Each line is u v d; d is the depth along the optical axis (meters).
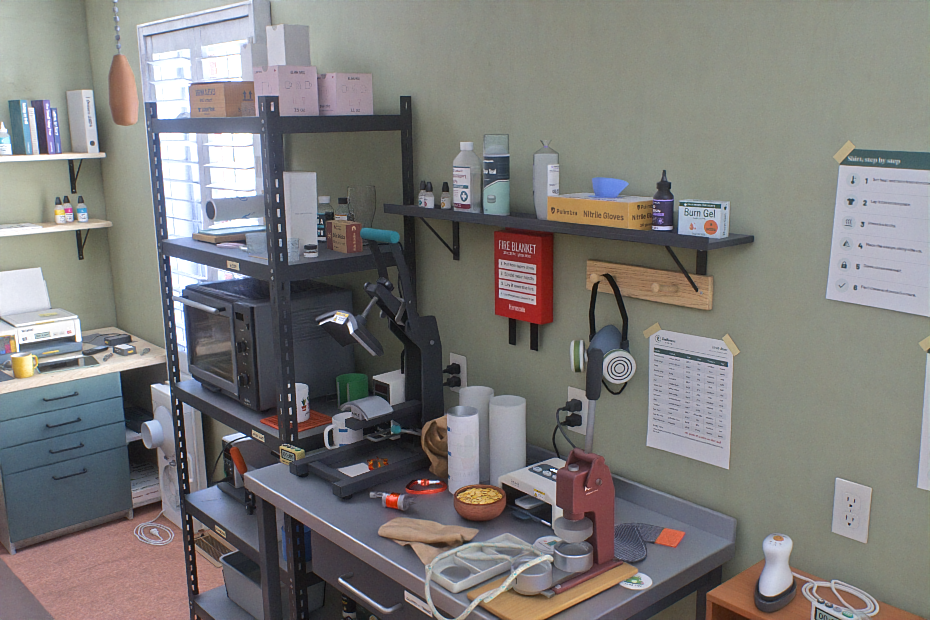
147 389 4.350
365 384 2.684
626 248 2.055
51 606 3.382
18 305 4.256
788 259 1.755
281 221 2.317
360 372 2.984
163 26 3.577
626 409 2.129
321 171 2.977
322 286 2.817
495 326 2.438
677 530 1.959
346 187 2.880
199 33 3.378
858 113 1.609
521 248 2.252
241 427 2.631
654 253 1.997
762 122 1.753
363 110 2.501
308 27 2.720
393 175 2.681
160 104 3.751
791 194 1.730
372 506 2.117
